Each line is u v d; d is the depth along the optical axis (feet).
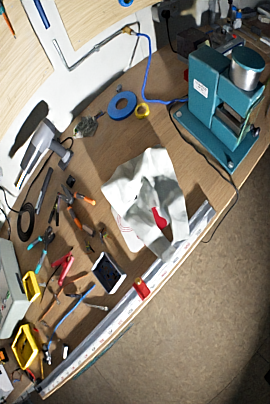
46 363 1.281
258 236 4.546
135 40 2.169
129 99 2.195
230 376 3.484
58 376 1.234
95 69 2.015
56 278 1.621
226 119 1.674
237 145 1.870
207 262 4.442
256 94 1.236
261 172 5.063
